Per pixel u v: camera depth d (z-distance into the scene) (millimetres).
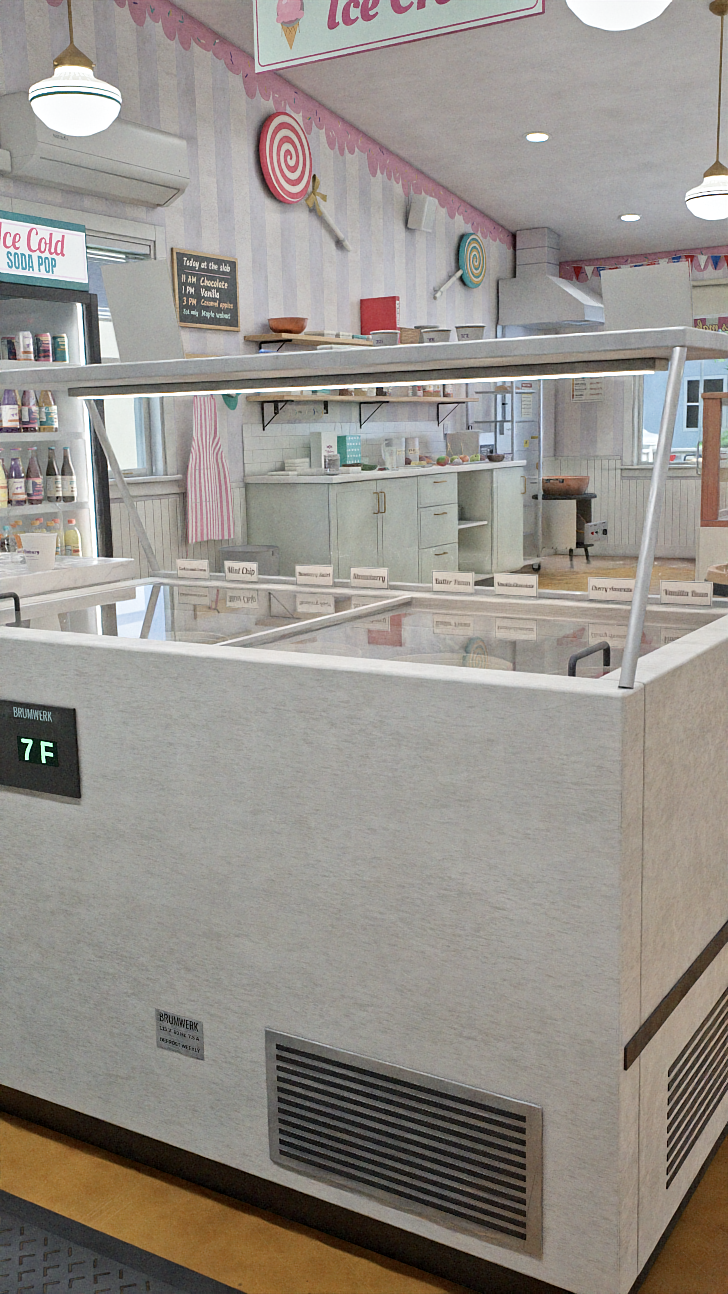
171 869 1811
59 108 4091
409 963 1615
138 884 1852
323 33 4274
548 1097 1537
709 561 5330
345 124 7907
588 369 1753
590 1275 1547
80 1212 1900
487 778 1510
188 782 1767
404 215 8605
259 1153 1809
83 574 2515
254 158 7143
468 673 1534
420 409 8993
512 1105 1562
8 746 1944
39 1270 1755
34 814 1947
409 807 1576
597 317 9761
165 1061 1881
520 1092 1557
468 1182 1615
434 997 1603
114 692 1814
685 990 1674
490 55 6858
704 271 10193
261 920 1736
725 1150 2019
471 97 7432
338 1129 1716
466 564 8935
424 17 4073
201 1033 1831
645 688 1460
